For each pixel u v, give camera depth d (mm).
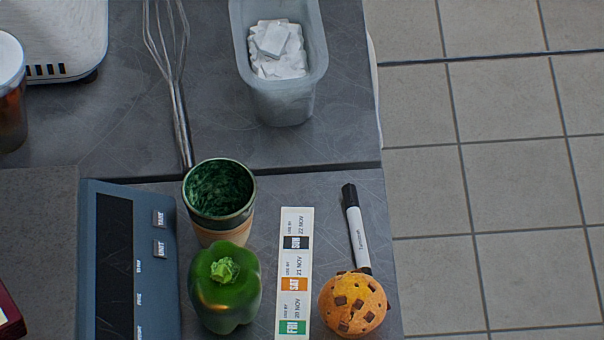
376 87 2352
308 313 1819
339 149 1956
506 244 2888
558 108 3068
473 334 2780
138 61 2042
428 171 2985
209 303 1736
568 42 3164
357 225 1871
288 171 1951
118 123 1984
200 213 1781
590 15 3205
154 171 1941
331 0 2099
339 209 1904
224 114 1990
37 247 1740
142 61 2042
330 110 1992
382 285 1842
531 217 2921
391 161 3000
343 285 1763
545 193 2952
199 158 1951
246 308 1750
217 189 1858
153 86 2018
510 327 2787
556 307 2809
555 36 3174
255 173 1950
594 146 3014
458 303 2817
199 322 1816
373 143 1961
